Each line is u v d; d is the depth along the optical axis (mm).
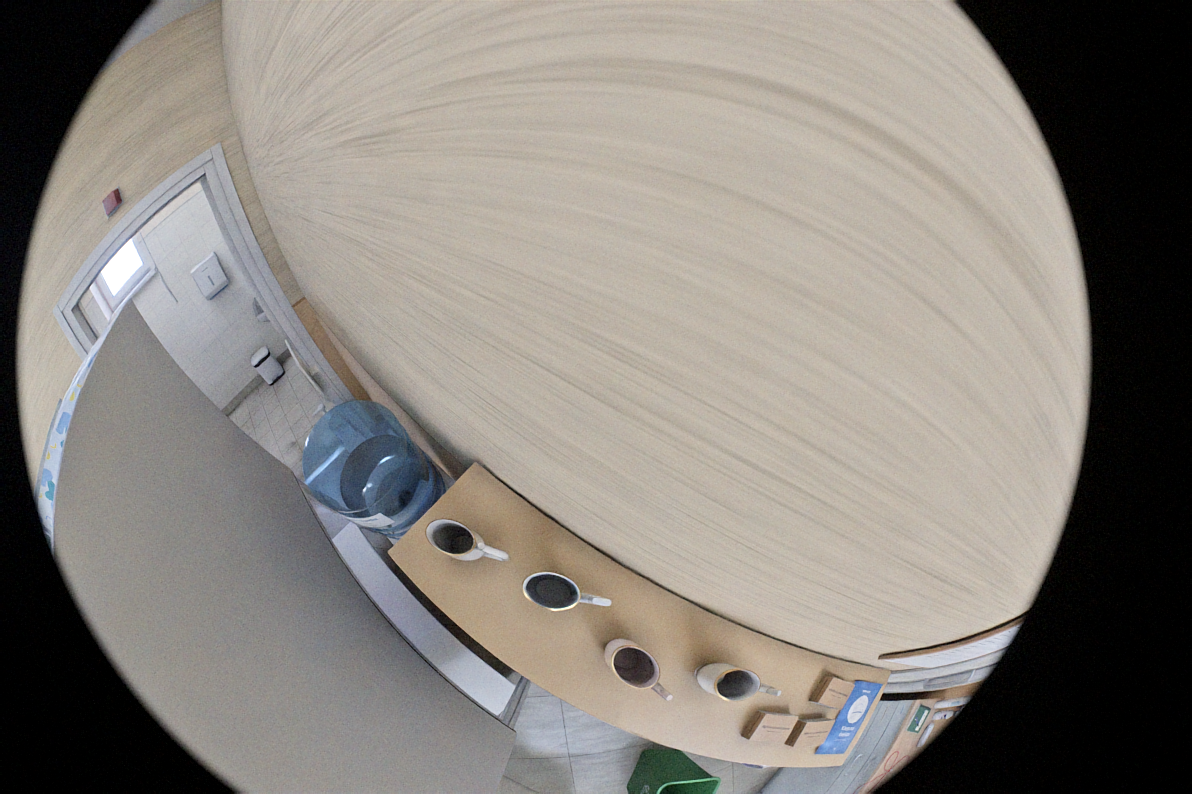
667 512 212
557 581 400
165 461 262
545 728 833
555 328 157
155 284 1057
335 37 94
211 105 408
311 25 91
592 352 151
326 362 1579
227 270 1722
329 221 294
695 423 135
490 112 94
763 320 85
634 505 240
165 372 393
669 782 333
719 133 60
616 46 56
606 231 103
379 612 687
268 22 98
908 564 72
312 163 230
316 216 323
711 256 85
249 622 218
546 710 919
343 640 414
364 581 1201
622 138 77
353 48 97
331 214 275
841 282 61
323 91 139
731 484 144
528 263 139
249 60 181
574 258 121
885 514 79
